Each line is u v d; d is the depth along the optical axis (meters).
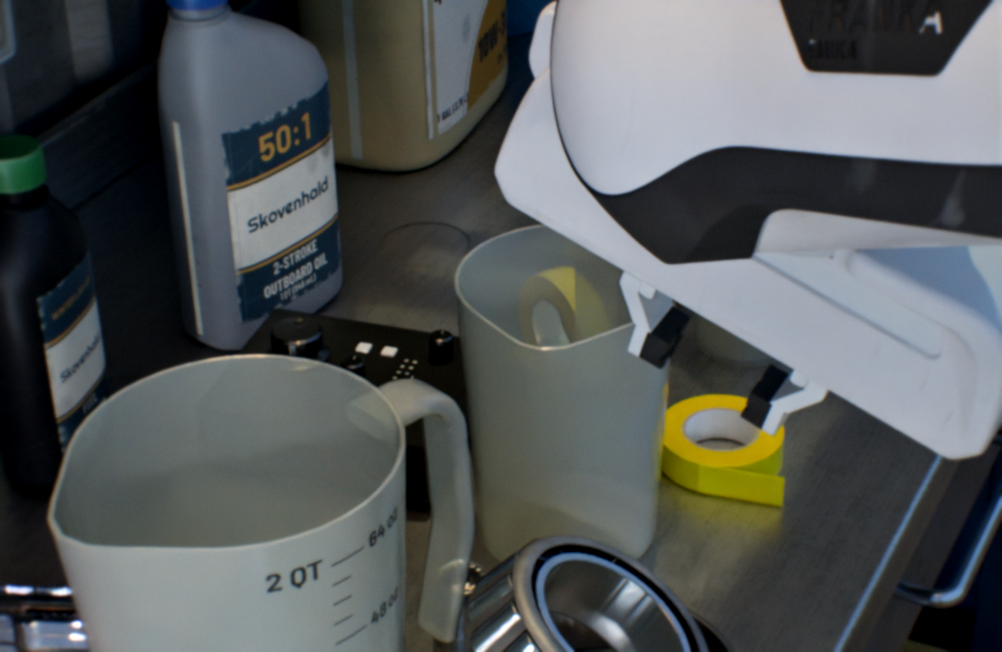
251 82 1.146
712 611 1.008
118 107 1.401
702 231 0.486
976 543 1.243
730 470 1.078
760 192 0.451
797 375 0.734
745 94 0.447
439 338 1.123
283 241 1.206
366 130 1.400
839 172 0.421
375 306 1.265
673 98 0.470
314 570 0.758
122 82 1.412
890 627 1.241
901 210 0.406
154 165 1.436
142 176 1.422
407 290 1.281
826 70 0.418
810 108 0.426
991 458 1.449
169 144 1.162
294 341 1.119
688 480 1.092
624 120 0.487
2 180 1.027
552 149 0.722
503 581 0.897
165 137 1.162
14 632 0.994
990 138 0.376
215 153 1.150
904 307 0.682
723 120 0.457
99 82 1.480
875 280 0.664
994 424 0.687
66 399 1.081
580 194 0.728
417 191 1.394
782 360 0.724
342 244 1.333
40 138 1.340
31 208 1.038
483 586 0.919
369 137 1.402
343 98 1.393
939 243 0.525
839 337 0.702
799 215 0.485
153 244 1.339
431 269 1.302
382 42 1.362
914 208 0.401
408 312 1.258
